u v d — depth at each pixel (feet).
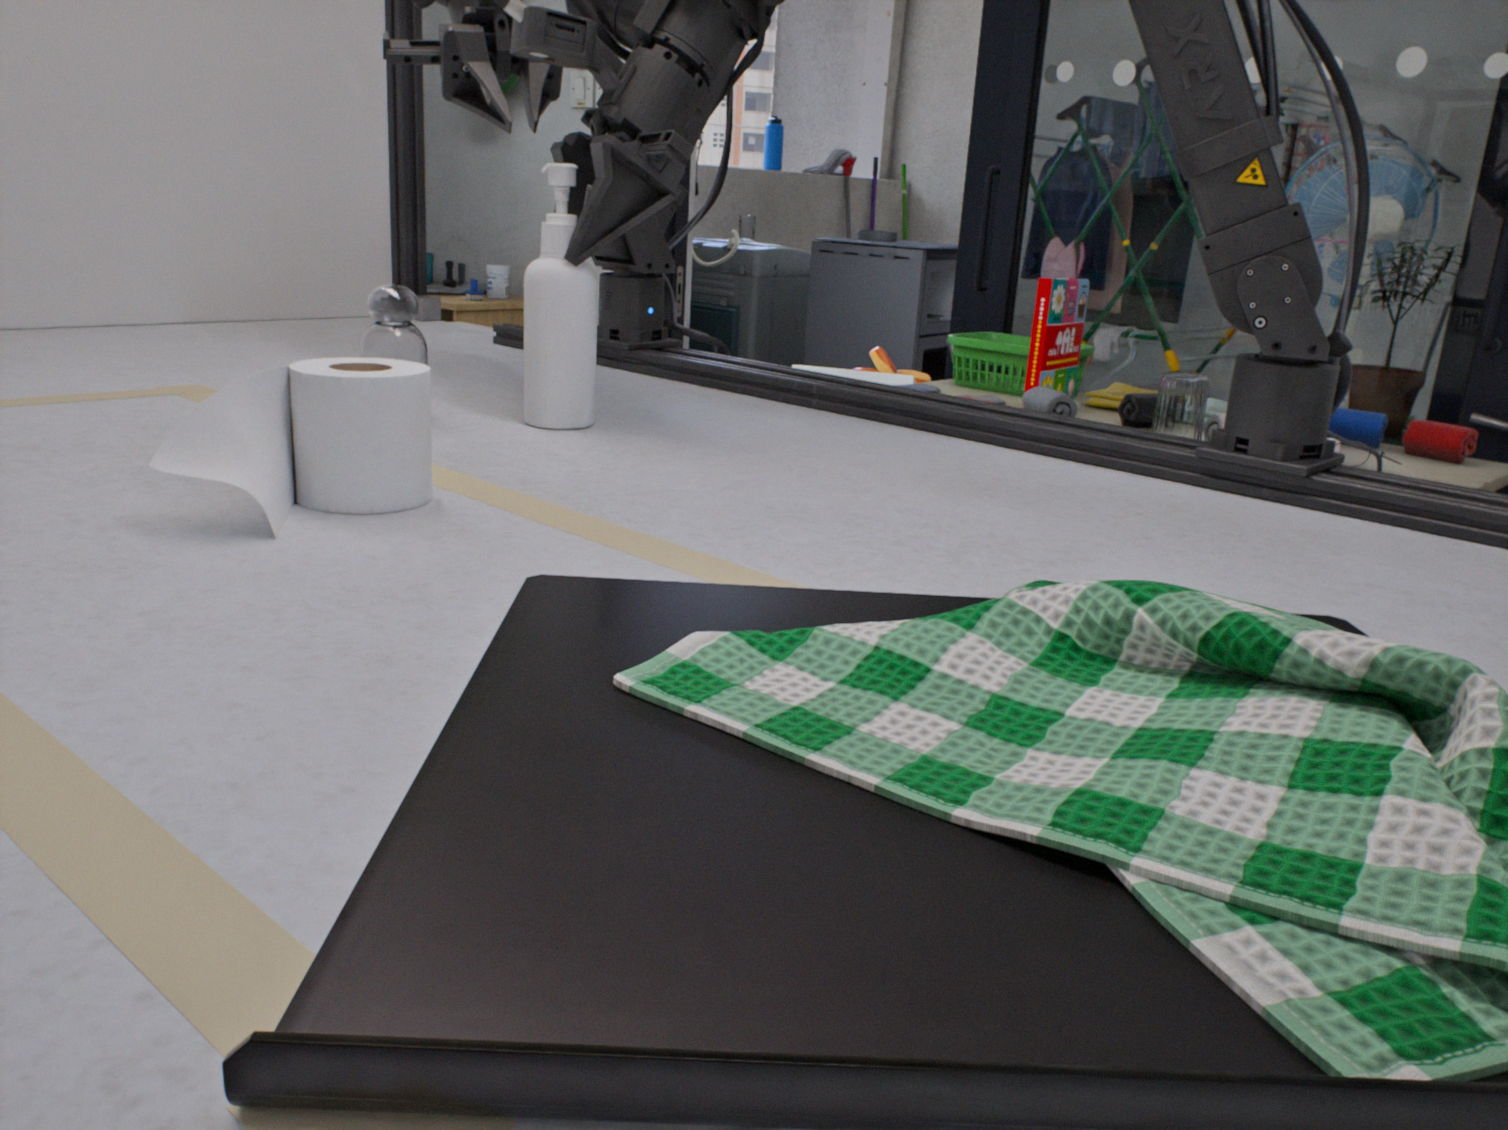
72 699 1.276
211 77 4.100
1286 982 0.888
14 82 3.690
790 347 16.046
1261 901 0.964
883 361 11.188
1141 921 0.971
